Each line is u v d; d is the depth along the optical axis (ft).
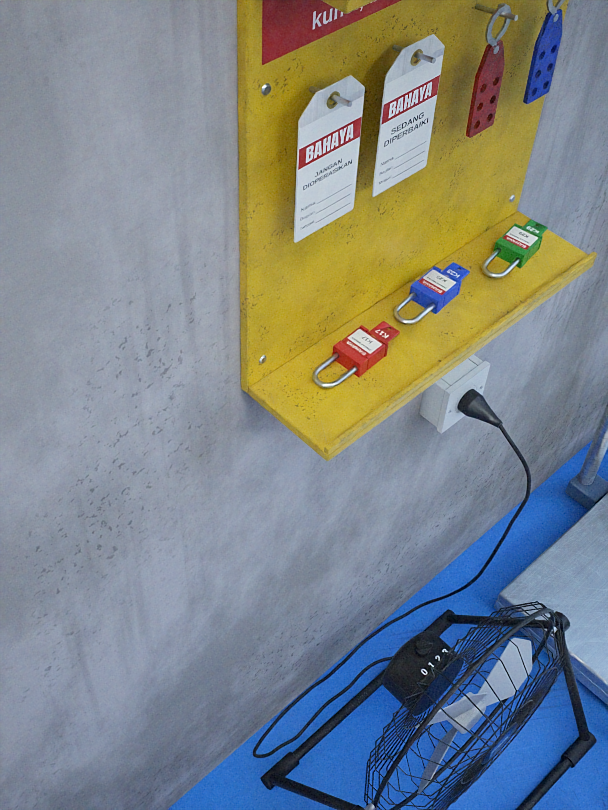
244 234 2.978
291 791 5.386
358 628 6.059
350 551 5.207
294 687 5.860
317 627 5.533
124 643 4.030
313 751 5.801
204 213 2.839
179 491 3.638
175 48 2.412
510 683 5.310
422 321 3.709
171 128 2.557
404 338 3.650
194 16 2.396
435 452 5.234
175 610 4.179
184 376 3.238
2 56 2.097
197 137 2.642
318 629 5.564
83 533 3.358
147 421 3.239
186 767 5.371
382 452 4.741
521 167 3.948
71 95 2.279
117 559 3.611
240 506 4.043
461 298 3.795
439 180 3.564
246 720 5.607
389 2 2.803
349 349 3.513
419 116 3.079
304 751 5.731
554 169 4.261
